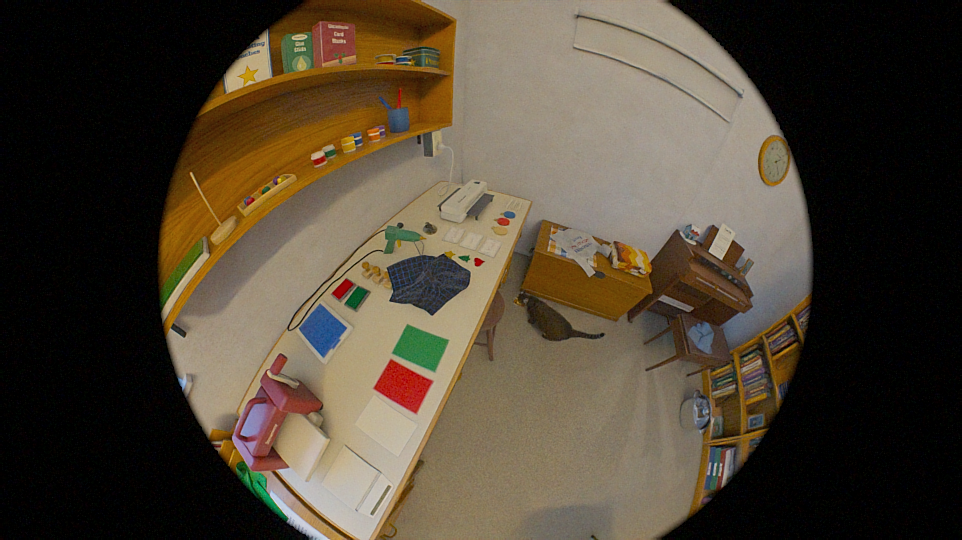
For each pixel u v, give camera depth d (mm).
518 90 874
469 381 1078
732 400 577
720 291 779
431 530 389
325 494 158
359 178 619
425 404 393
